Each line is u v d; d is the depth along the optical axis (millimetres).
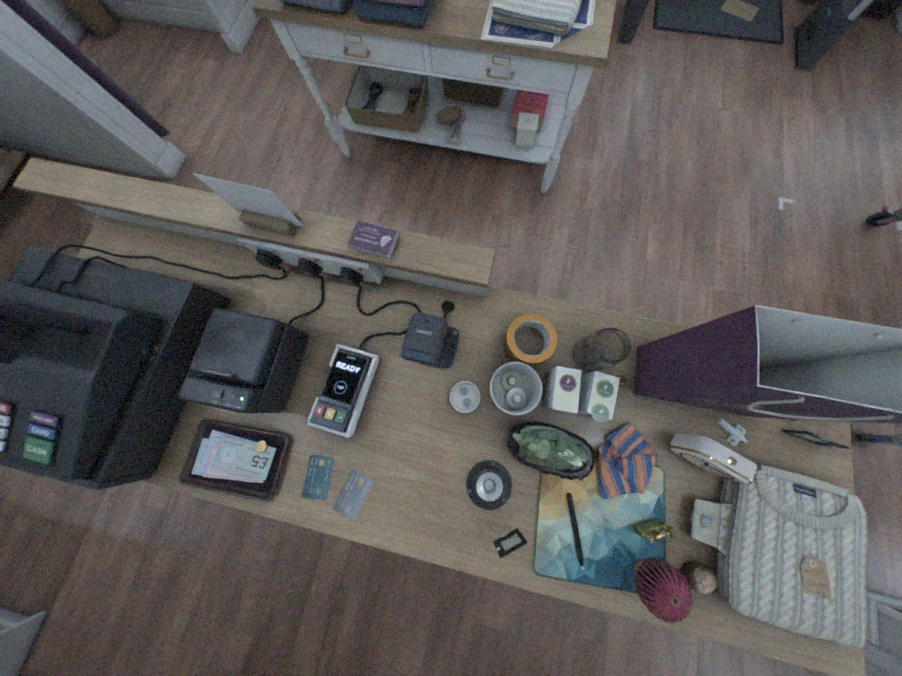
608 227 1794
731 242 1754
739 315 429
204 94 2108
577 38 1114
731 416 657
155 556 1435
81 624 1376
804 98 1987
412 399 680
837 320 401
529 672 1299
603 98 2023
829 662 552
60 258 666
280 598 1383
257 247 663
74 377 529
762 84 2021
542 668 1301
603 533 607
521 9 1083
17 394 537
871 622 1234
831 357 529
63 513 1488
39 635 1370
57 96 1430
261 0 1198
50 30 1392
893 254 1714
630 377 681
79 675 1331
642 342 700
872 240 1738
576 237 1783
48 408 532
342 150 1885
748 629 566
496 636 1331
